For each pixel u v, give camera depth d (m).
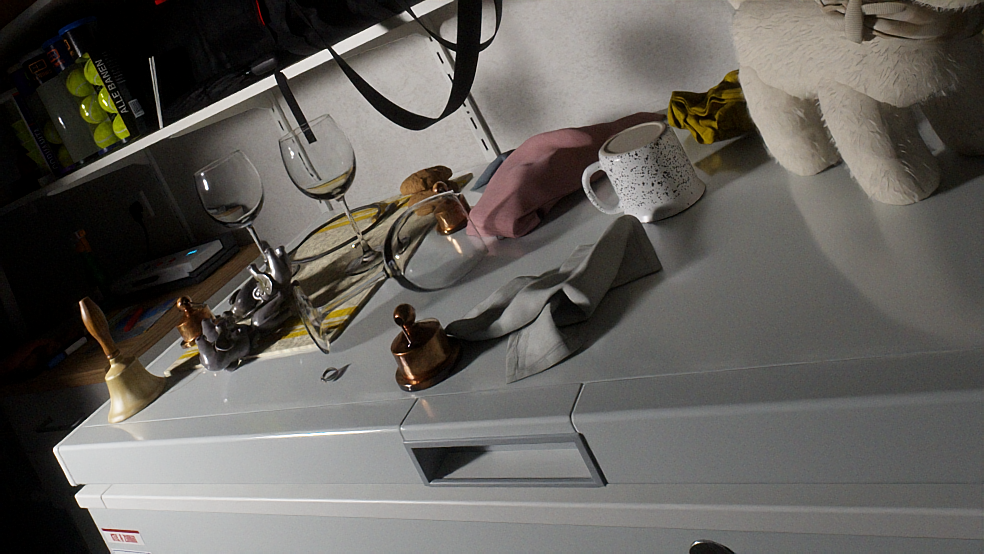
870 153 0.562
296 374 0.808
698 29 1.190
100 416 0.981
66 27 1.464
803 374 0.452
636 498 0.512
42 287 2.517
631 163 0.740
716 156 0.821
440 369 0.652
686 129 0.926
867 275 0.510
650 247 0.693
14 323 2.343
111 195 2.158
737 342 0.509
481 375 0.626
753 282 0.566
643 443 0.493
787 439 0.441
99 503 0.922
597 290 0.634
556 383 0.565
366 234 1.173
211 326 0.967
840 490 0.444
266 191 1.815
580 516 0.534
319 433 0.668
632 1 1.231
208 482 0.784
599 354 0.573
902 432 0.406
